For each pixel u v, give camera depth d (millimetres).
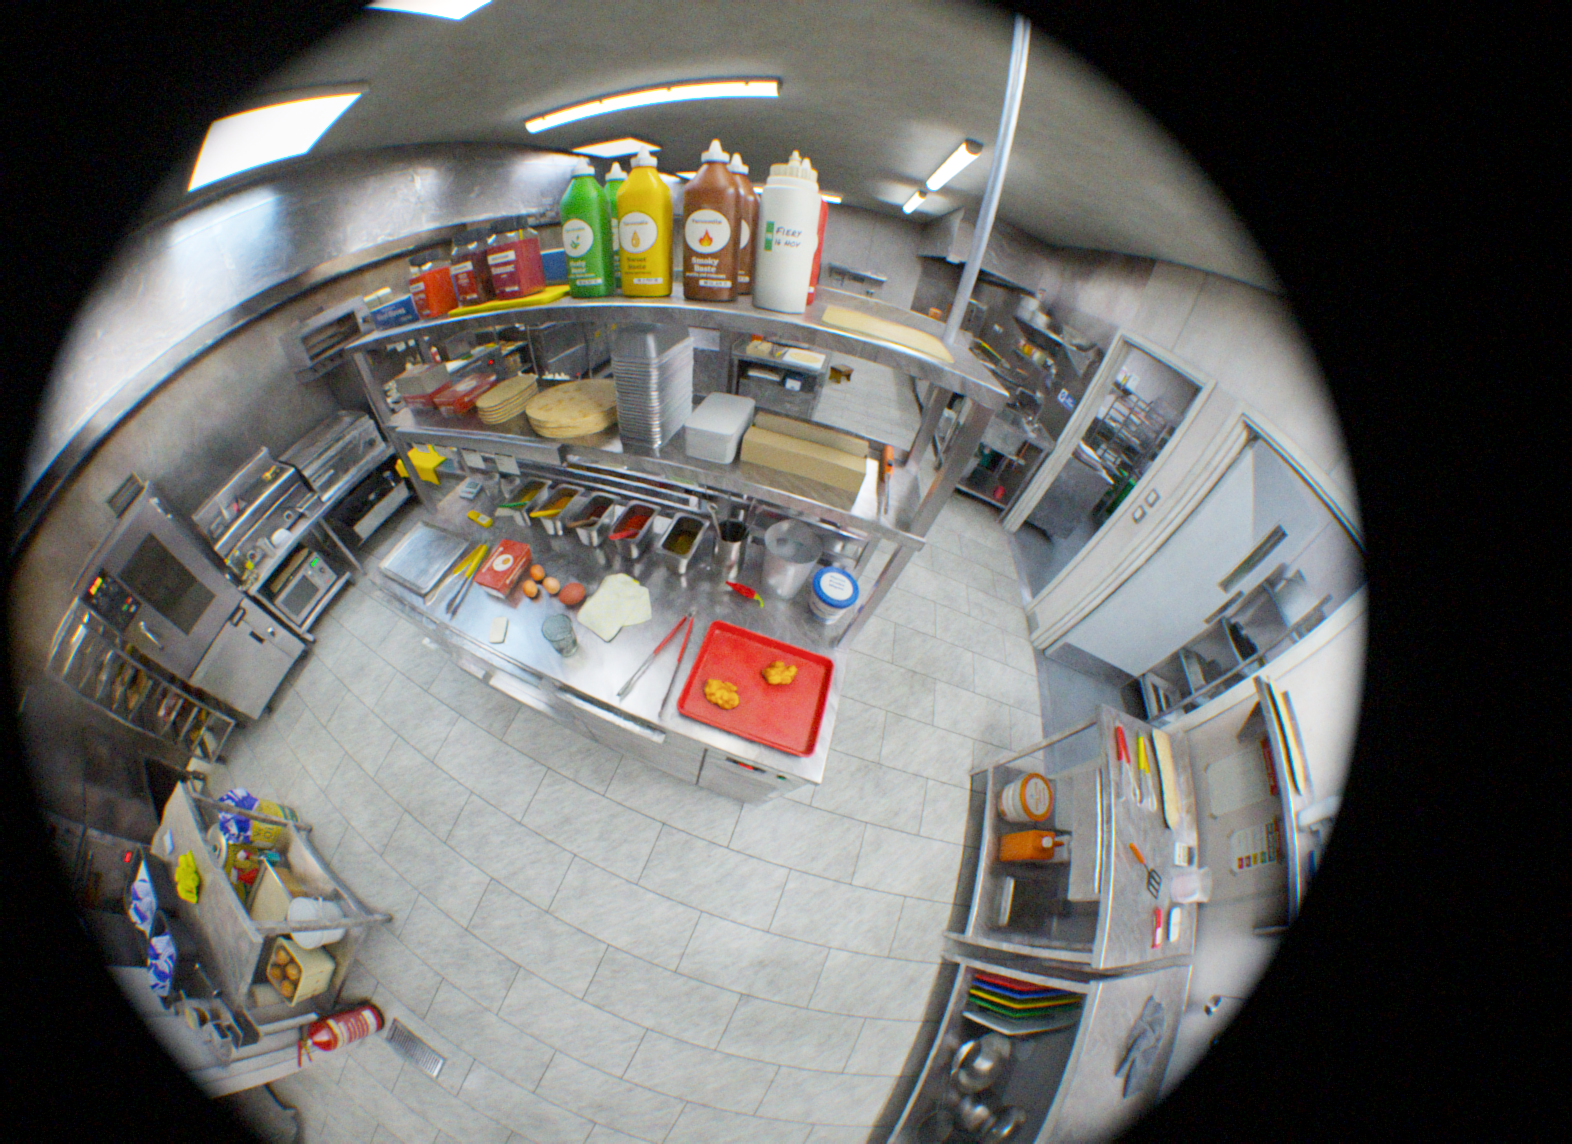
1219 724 468
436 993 903
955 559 2405
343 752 1510
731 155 1930
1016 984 613
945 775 1537
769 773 871
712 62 497
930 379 382
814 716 840
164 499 801
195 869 398
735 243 383
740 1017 964
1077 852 667
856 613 839
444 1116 487
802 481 665
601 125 1156
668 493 1253
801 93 677
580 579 1072
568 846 1388
